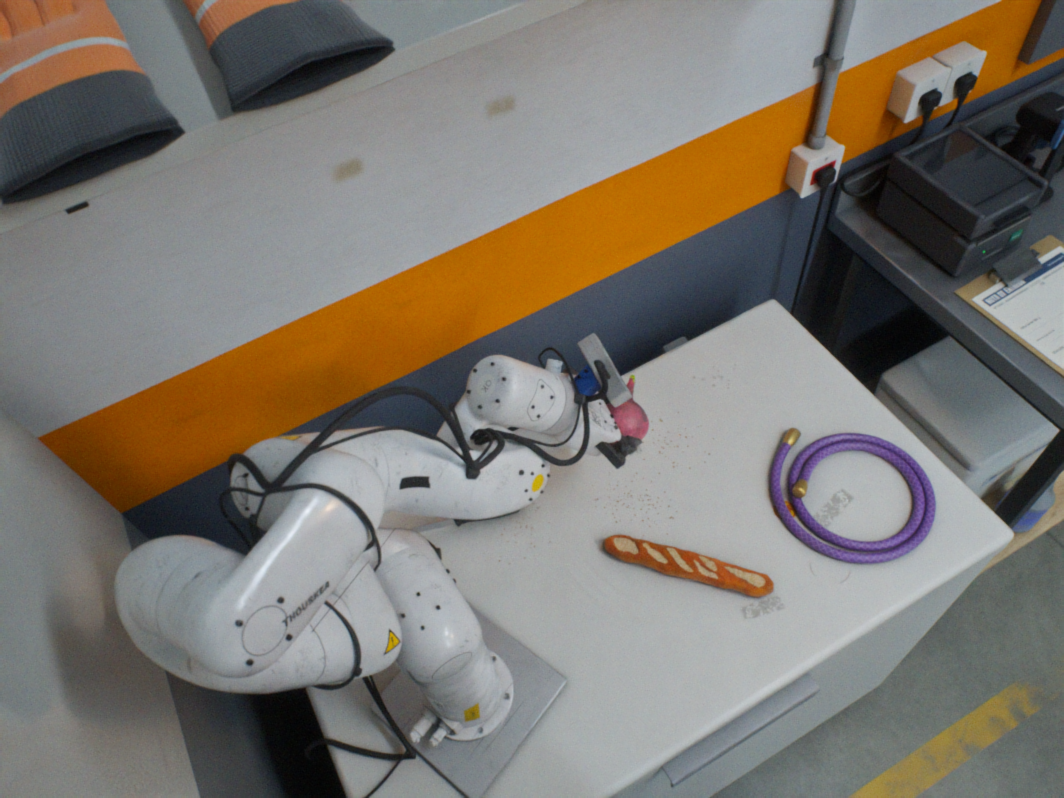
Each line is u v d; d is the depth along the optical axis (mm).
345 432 762
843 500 1236
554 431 973
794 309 1615
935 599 1264
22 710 675
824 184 1341
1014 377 1298
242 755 1157
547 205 1149
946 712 1840
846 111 1335
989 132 1573
